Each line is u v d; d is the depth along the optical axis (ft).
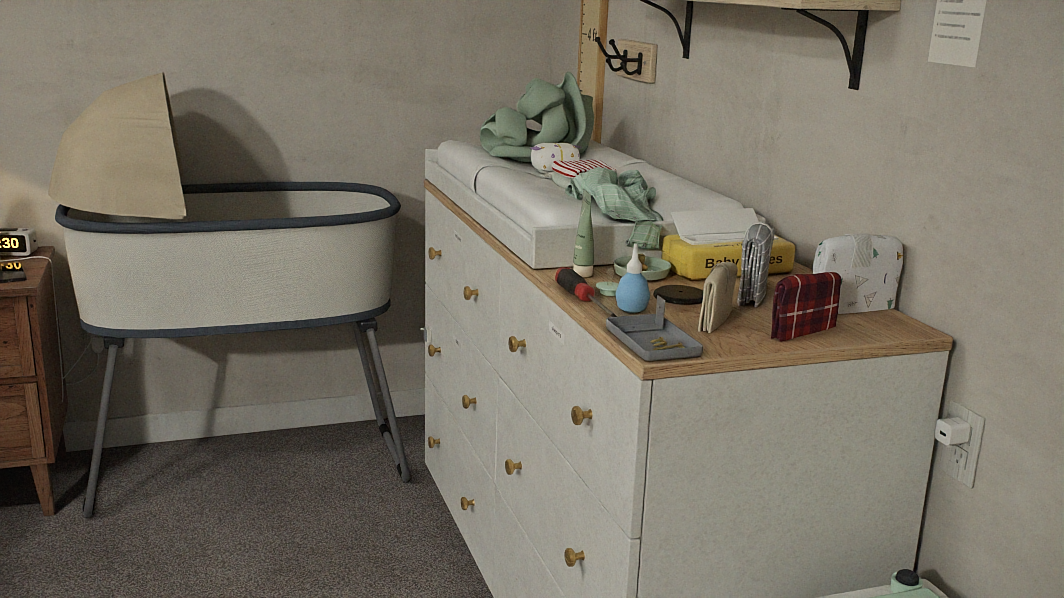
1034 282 4.554
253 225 8.119
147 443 10.035
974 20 4.789
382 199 9.474
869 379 4.892
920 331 5.016
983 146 4.787
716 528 4.868
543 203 6.001
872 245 5.172
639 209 6.091
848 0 5.154
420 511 8.936
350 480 9.436
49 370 8.583
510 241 6.185
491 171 6.938
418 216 10.249
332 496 9.141
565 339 5.372
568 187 6.601
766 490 4.895
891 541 5.253
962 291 4.977
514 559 6.552
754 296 5.285
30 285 8.053
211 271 8.177
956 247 4.995
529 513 6.180
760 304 5.351
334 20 9.440
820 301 4.893
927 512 5.327
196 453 9.861
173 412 10.034
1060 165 4.380
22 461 8.459
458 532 8.623
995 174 4.728
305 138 9.672
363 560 8.172
